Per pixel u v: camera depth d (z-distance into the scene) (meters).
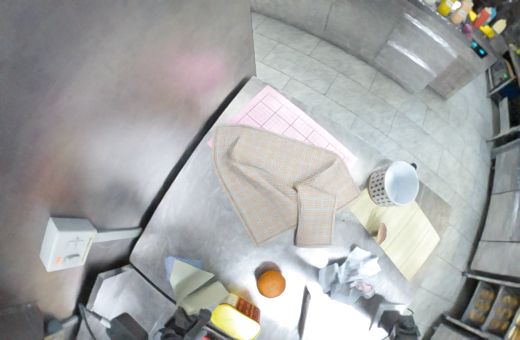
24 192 0.119
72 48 0.118
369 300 0.392
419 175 1.372
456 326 0.984
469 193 1.322
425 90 1.570
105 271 0.348
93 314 0.136
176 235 0.435
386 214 0.441
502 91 1.415
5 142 0.082
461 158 1.405
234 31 0.355
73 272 0.236
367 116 1.487
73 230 0.192
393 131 1.459
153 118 0.306
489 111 1.555
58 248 0.164
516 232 0.716
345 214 0.447
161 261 0.418
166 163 0.418
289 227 0.438
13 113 0.083
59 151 0.159
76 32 0.112
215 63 0.373
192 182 0.466
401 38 1.098
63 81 0.128
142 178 0.360
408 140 1.442
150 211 0.450
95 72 0.162
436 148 1.427
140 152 0.318
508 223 0.843
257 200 0.453
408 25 0.970
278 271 0.418
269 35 1.686
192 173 0.471
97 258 0.305
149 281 0.412
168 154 0.407
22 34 0.058
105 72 0.175
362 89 1.547
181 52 0.274
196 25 0.261
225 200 0.456
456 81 1.262
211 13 0.269
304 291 0.405
